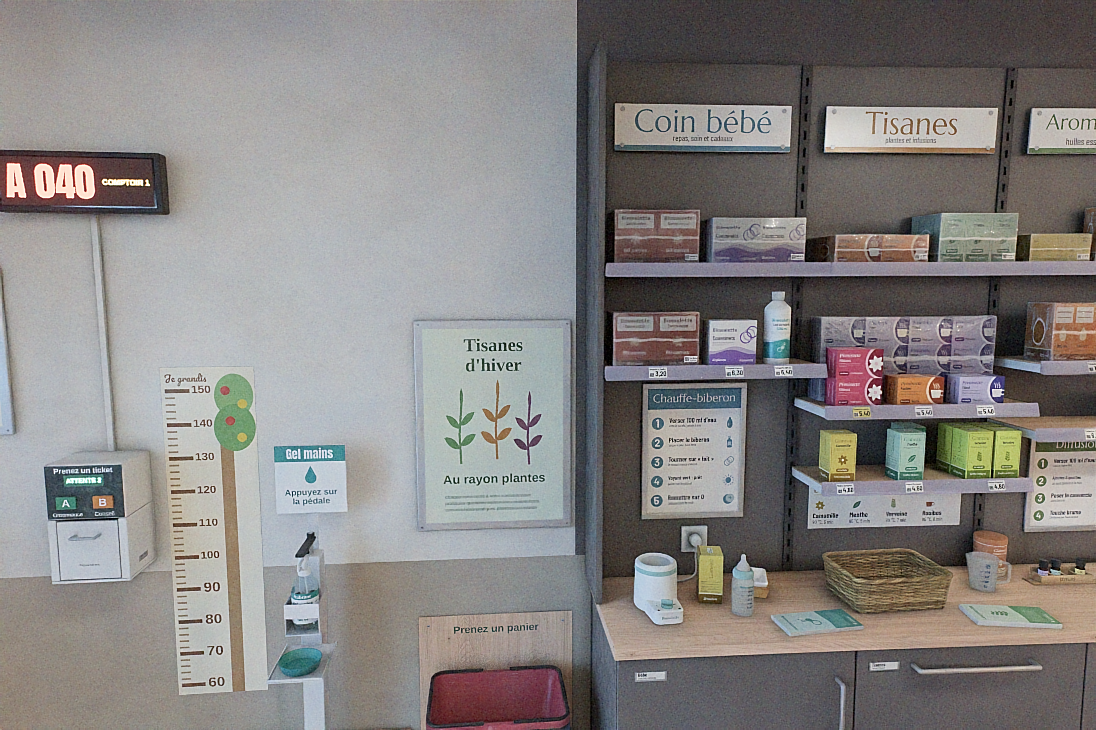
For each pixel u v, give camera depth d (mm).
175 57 1977
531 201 2104
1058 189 2208
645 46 2081
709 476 2214
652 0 2068
